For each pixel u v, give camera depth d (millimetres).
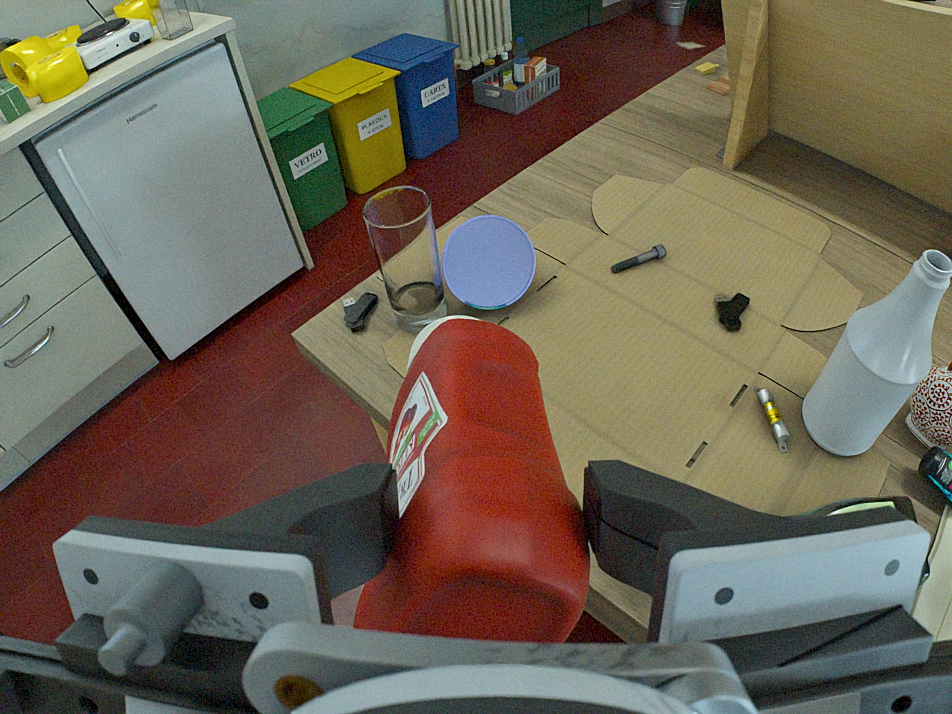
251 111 1473
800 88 689
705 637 69
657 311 599
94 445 1530
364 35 2211
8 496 1423
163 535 76
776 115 781
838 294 589
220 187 1507
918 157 625
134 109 1203
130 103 1187
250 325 1794
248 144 1502
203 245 1559
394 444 219
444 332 216
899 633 62
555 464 159
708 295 607
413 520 132
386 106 2037
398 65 2017
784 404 505
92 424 1584
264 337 1752
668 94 935
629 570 119
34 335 1291
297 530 106
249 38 1857
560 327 597
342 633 55
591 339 582
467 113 2585
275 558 72
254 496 1388
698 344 564
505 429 166
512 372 199
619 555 120
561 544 125
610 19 3369
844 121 680
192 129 1352
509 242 592
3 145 993
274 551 74
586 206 733
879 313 375
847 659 61
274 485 1405
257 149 1533
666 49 2985
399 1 2233
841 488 441
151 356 1697
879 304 380
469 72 2763
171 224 1447
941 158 593
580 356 569
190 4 1622
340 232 2065
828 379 436
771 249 647
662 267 642
